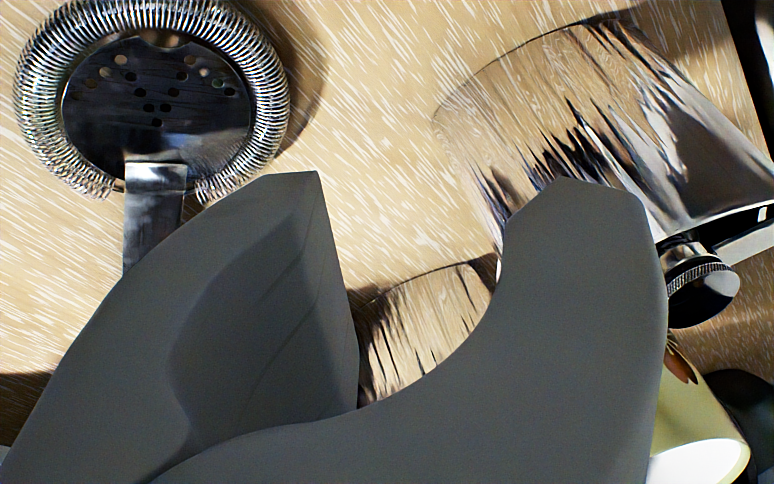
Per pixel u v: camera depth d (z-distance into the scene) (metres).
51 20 0.238
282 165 0.308
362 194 0.332
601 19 0.301
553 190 0.138
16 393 0.361
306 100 0.289
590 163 0.249
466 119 0.293
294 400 0.150
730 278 0.215
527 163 0.263
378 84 0.293
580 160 0.251
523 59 0.292
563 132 0.262
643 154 0.243
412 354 0.354
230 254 0.124
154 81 0.252
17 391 0.360
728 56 0.335
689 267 0.217
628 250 0.117
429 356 0.350
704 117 0.253
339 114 0.298
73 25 0.235
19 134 0.265
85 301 0.331
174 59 0.248
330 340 0.162
